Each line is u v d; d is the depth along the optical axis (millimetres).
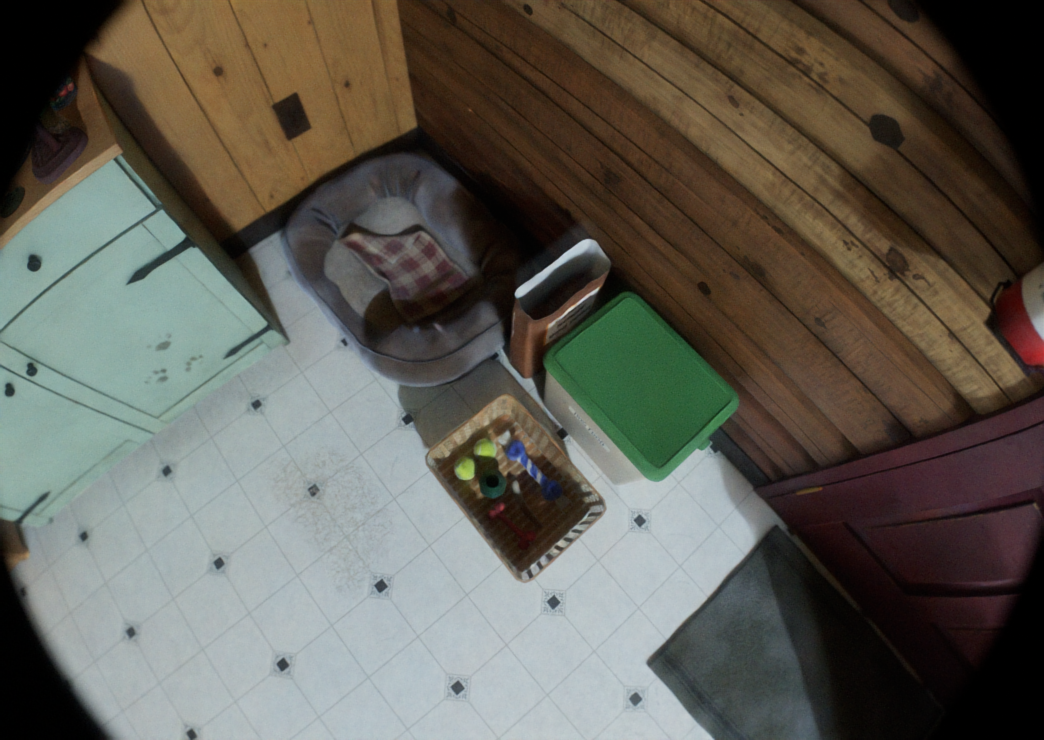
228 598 1226
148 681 1130
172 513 1294
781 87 637
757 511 1376
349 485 1351
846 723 1166
